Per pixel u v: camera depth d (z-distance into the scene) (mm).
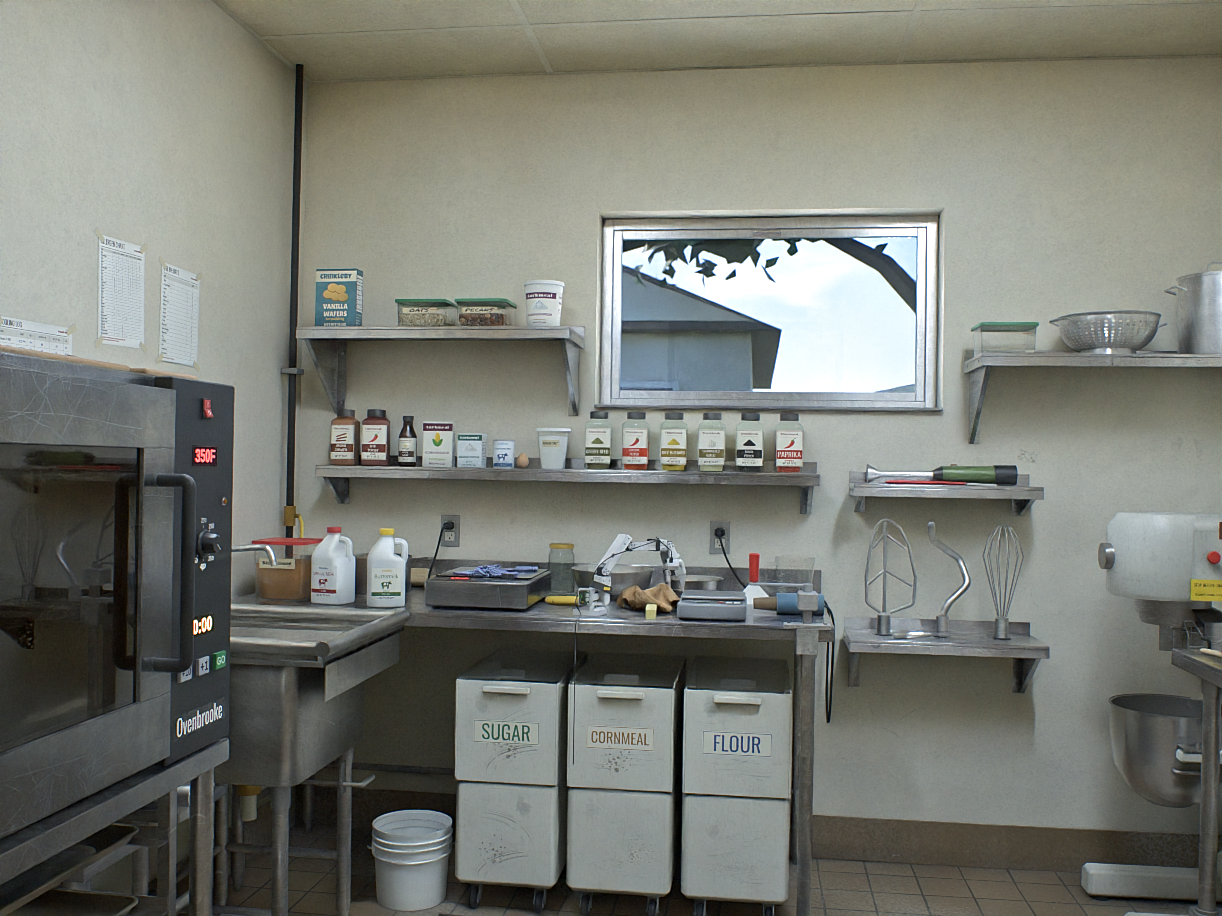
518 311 3957
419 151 4014
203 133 3312
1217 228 3633
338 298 3791
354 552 4031
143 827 1846
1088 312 3410
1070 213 3699
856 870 3675
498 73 3950
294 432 3876
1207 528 3104
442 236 3998
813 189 3818
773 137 3839
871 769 3770
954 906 3374
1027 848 3688
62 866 1689
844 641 3787
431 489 3994
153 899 1842
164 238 3106
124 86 2890
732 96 3860
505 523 3955
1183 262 3647
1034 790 3695
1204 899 2705
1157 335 3657
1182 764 3090
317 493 4053
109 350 2849
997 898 3441
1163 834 3628
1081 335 3449
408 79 4019
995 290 3730
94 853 1755
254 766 2711
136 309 2968
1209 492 3629
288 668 2708
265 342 3764
